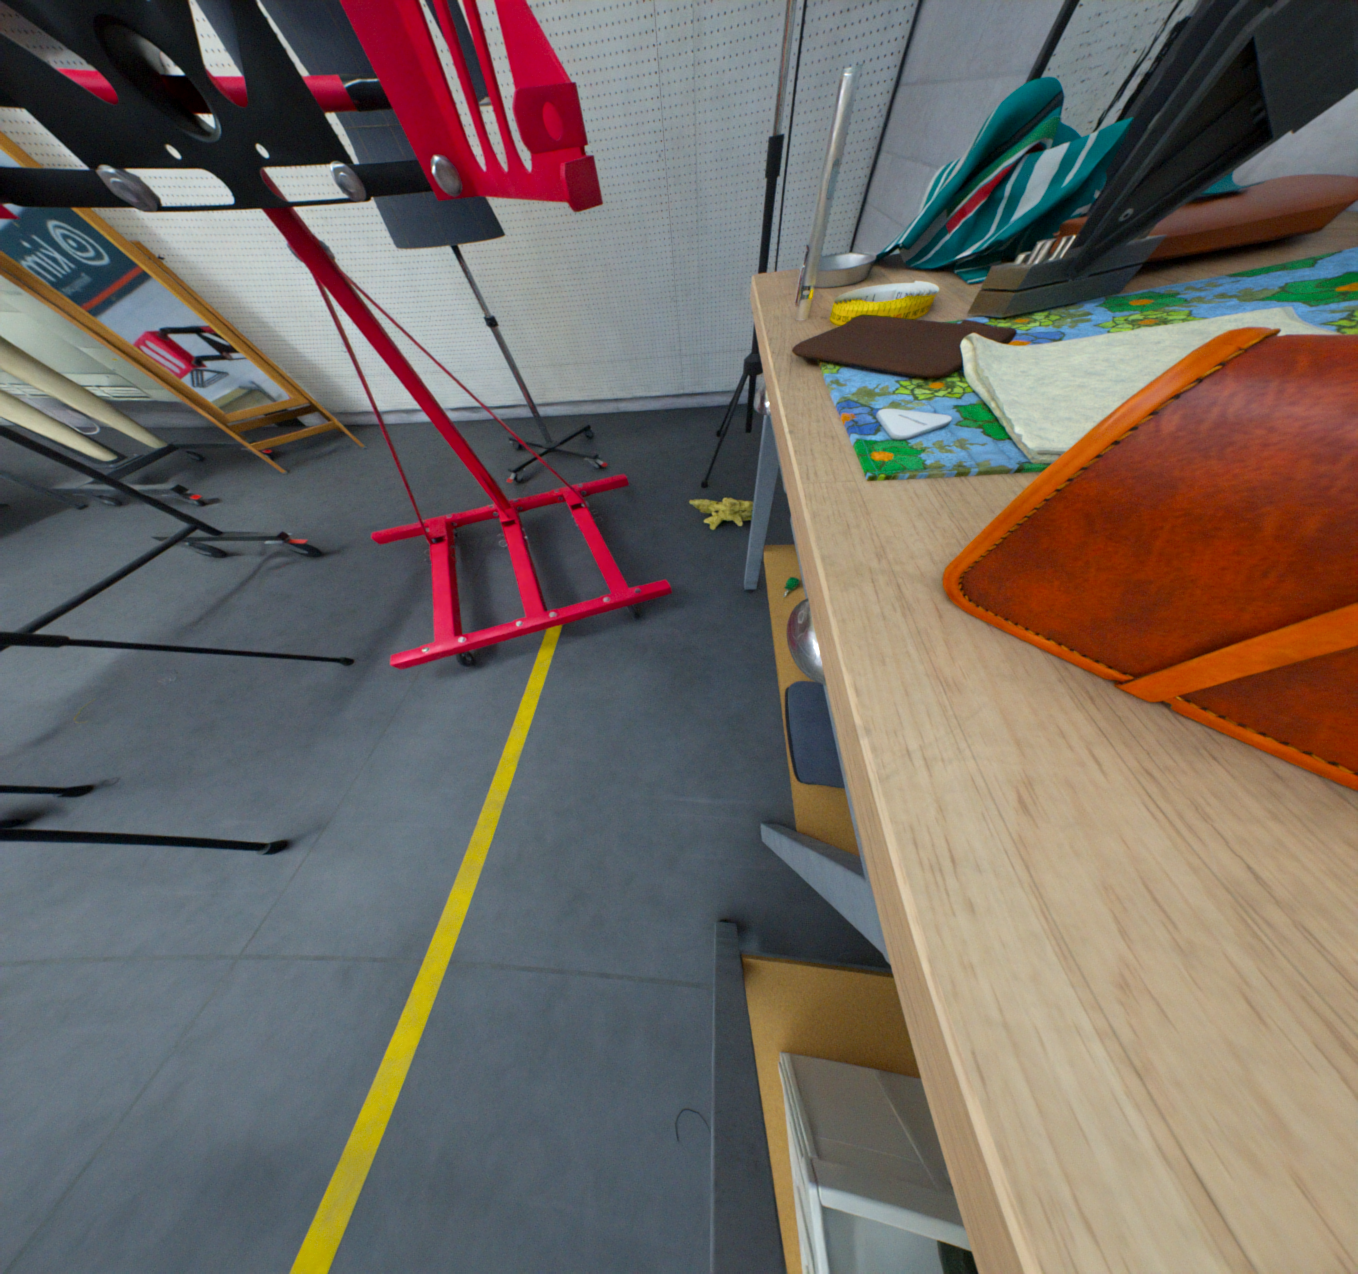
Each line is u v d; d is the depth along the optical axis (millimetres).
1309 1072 90
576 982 725
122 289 1715
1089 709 135
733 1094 332
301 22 963
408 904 824
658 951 738
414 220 1182
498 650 1230
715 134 1401
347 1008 742
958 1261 445
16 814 1044
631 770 949
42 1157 704
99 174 698
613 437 2108
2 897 931
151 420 2602
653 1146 620
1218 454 92
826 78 1318
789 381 334
